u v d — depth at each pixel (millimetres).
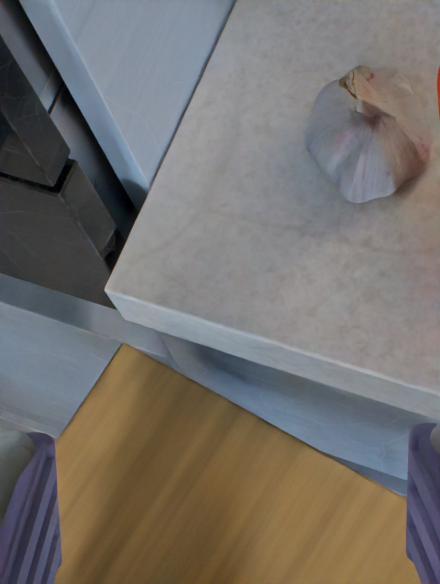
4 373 938
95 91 551
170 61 606
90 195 575
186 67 625
